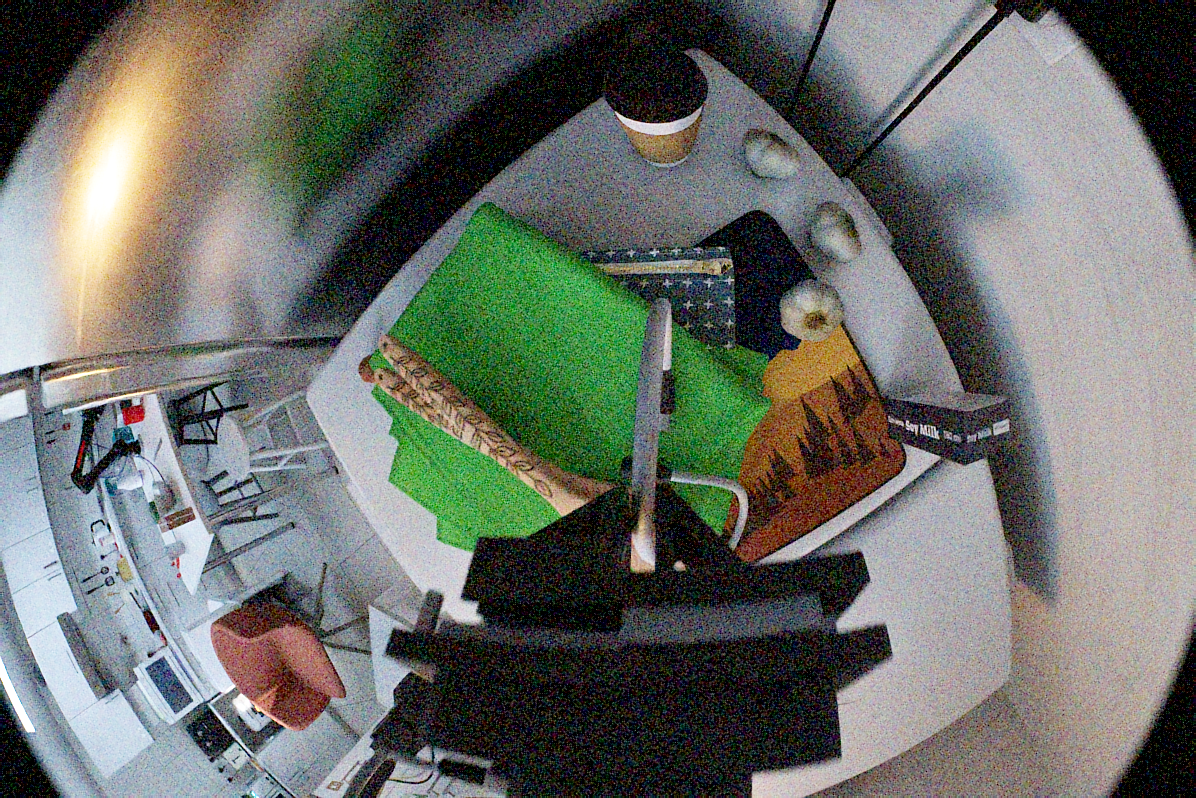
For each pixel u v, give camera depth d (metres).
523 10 0.173
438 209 0.370
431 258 0.336
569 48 0.237
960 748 0.445
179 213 0.140
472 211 0.318
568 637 0.078
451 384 0.276
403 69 0.178
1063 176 0.075
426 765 0.080
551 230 0.307
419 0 0.124
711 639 0.066
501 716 0.063
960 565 0.272
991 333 0.280
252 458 1.187
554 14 0.189
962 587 0.275
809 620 0.064
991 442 0.164
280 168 0.185
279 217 0.226
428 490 0.340
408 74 0.185
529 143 0.352
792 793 0.378
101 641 0.965
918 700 0.307
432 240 0.333
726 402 0.251
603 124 0.275
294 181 0.207
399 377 0.300
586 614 0.083
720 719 0.055
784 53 0.262
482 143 0.312
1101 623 0.131
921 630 0.294
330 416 0.403
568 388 0.282
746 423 0.249
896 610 0.299
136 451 0.942
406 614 0.677
